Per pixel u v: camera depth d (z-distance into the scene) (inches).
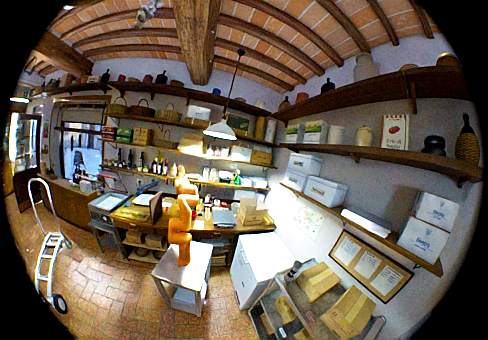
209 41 28.44
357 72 18.18
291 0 12.29
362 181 23.90
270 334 17.96
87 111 37.55
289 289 19.67
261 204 61.36
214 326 21.78
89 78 24.15
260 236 49.72
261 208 60.35
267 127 67.08
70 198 26.86
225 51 40.30
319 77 40.41
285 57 37.80
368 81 15.20
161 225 38.97
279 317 18.95
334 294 15.85
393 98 13.88
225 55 43.16
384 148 14.34
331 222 30.69
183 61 47.95
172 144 49.52
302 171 37.90
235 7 17.74
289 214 51.17
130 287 24.20
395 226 12.72
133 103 44.93
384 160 17.52
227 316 27.42
